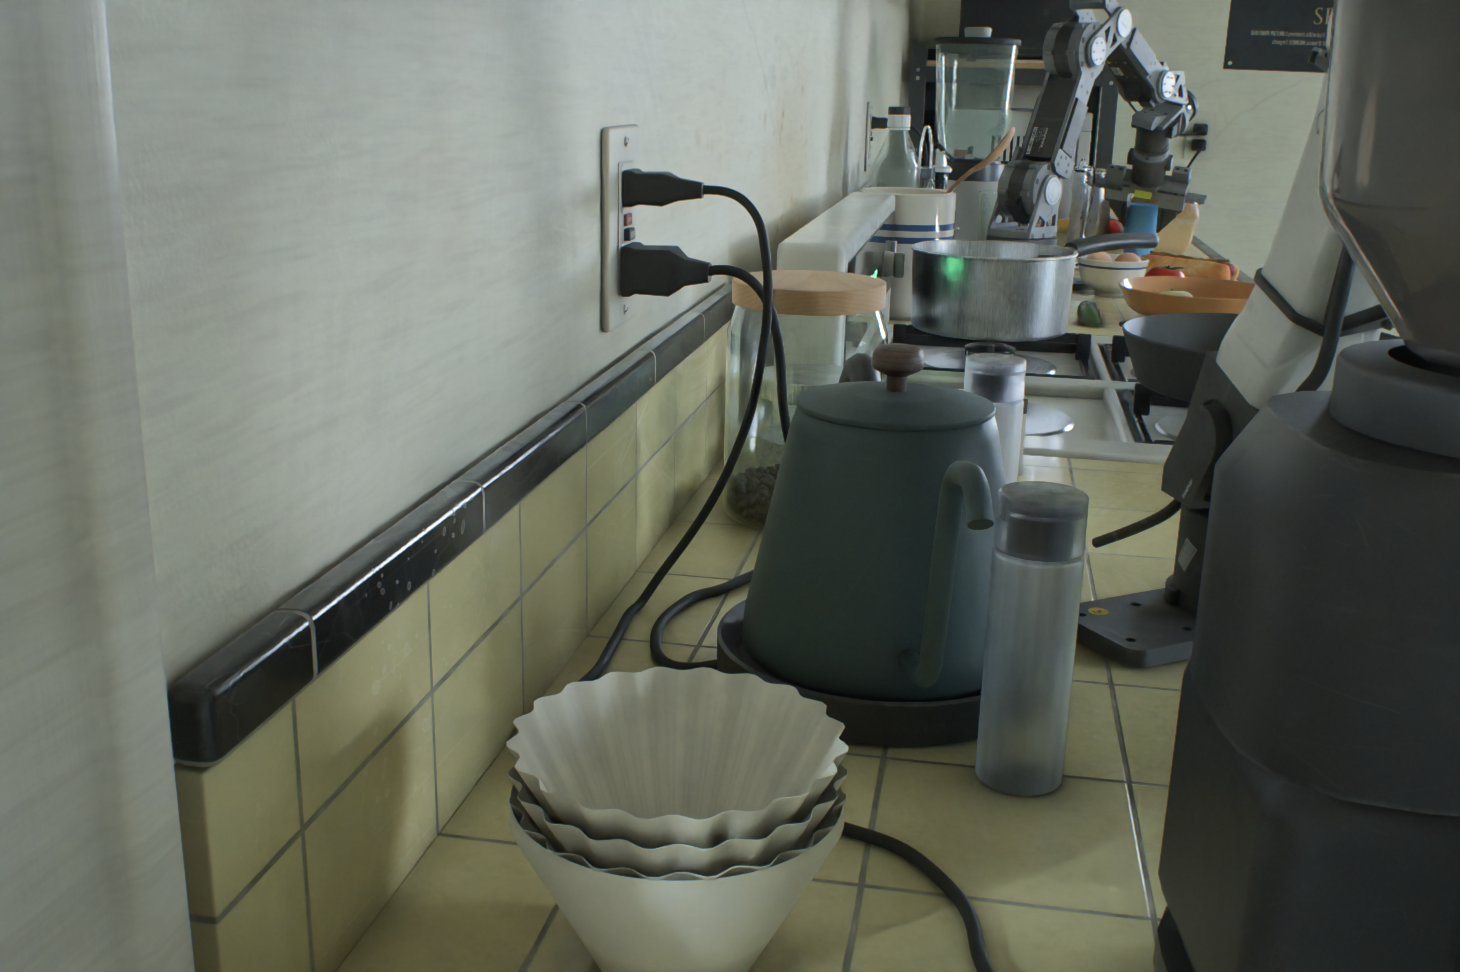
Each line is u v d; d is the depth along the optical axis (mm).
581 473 733
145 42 353
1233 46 3513
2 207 286
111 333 317
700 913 422
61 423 308
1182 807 450
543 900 518
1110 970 483
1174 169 2411
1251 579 379
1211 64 3534
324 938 464
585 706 501
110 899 340
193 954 398
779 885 427
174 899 360
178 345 379
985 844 563
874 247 1444
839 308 904
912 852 547
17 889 307
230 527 413
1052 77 2156
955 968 483
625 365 814
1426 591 341
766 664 680
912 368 668
